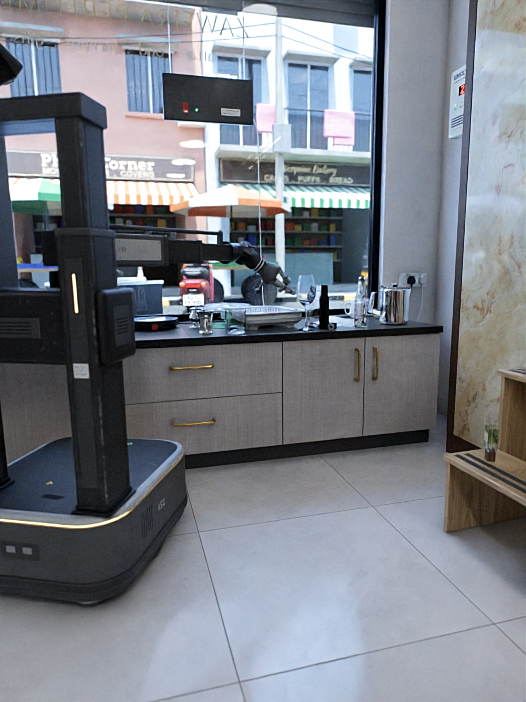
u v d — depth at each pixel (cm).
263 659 105.6
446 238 266.6
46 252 134.3
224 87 231.6
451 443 218.5
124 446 124.0
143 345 186.1
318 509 170.7
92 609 121.8
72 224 107.4
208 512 169.5
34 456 153.4
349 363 211.2
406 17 249.0
